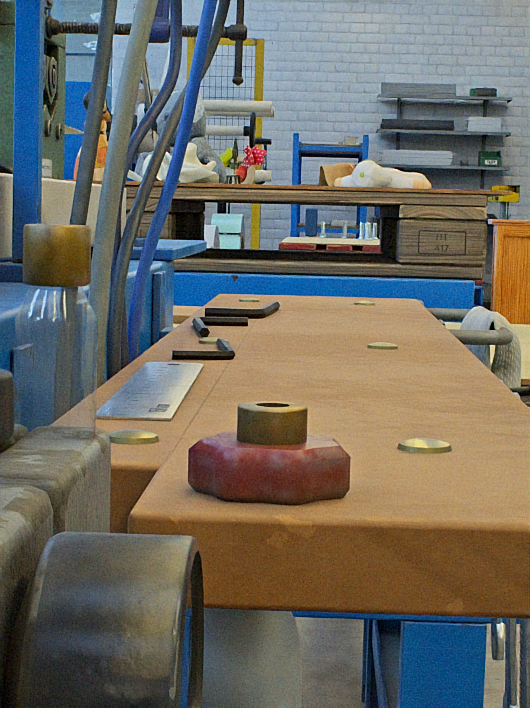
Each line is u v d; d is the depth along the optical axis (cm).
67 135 518.3
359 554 34.1
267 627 57.1
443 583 34.1
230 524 34.2
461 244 256.3
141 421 48.7
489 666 284.1
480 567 34.1
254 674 55.5
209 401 54.1
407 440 44.5
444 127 1149.5
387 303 115.5
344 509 35.1
